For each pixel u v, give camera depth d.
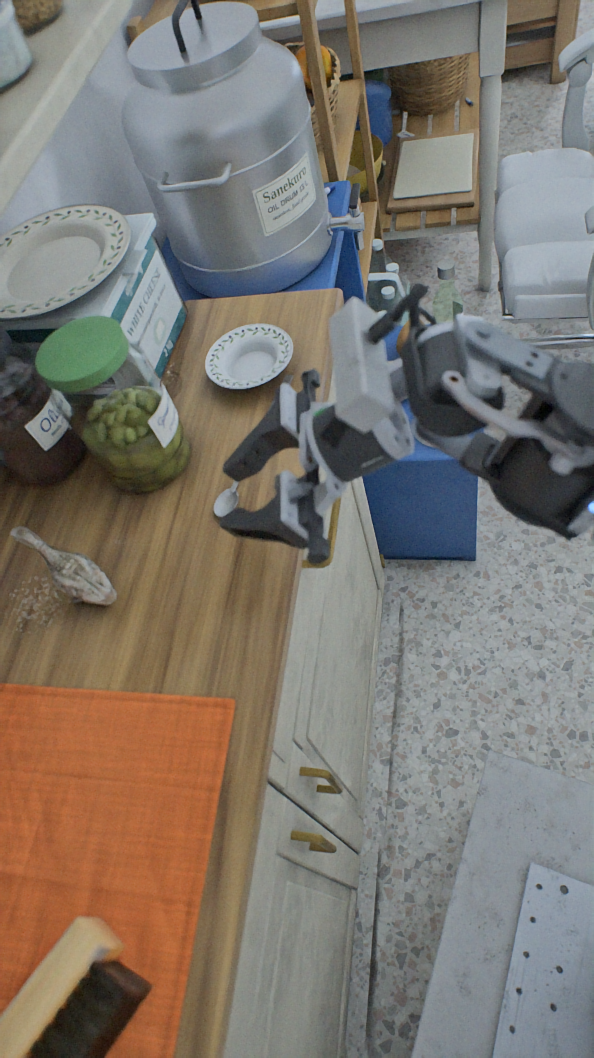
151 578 0.634
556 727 1.289
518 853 0.780
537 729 1.295
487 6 1.388
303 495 0.439
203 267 0.991
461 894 0.770
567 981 0.700
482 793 0.824
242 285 1.000
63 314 0.663
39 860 0.510
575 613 1.405
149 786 0.522
